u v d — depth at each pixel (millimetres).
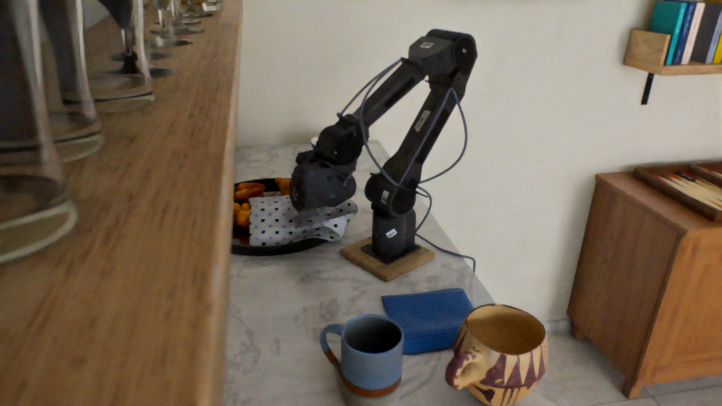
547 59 1717
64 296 163
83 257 184
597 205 1966
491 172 1859
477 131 1778
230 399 700
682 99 1888
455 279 970
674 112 1905
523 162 1867
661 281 1674
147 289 167
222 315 177
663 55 1604
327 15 1521
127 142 297
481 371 638
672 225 1599
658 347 1775
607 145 1908
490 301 909
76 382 130
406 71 882
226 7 1089
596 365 2088
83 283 170
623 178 1906
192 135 311
